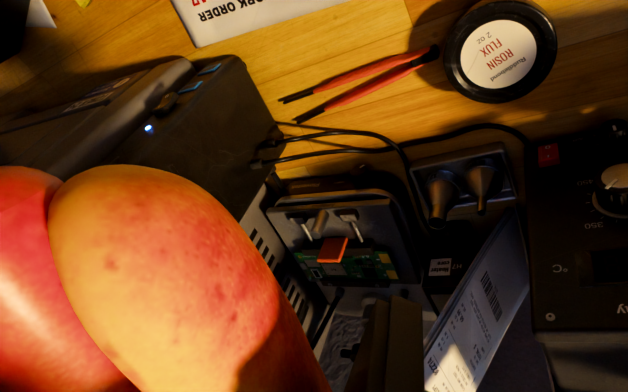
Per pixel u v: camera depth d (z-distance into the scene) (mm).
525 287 368
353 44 273
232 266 51
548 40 215
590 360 186
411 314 62
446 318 280
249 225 358
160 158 230
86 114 284
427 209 339
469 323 303
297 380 59
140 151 221
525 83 235
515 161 297
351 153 338
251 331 52
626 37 223
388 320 61
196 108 257
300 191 357
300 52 289
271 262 382
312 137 309
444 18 244
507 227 321
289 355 58
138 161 217
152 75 299
